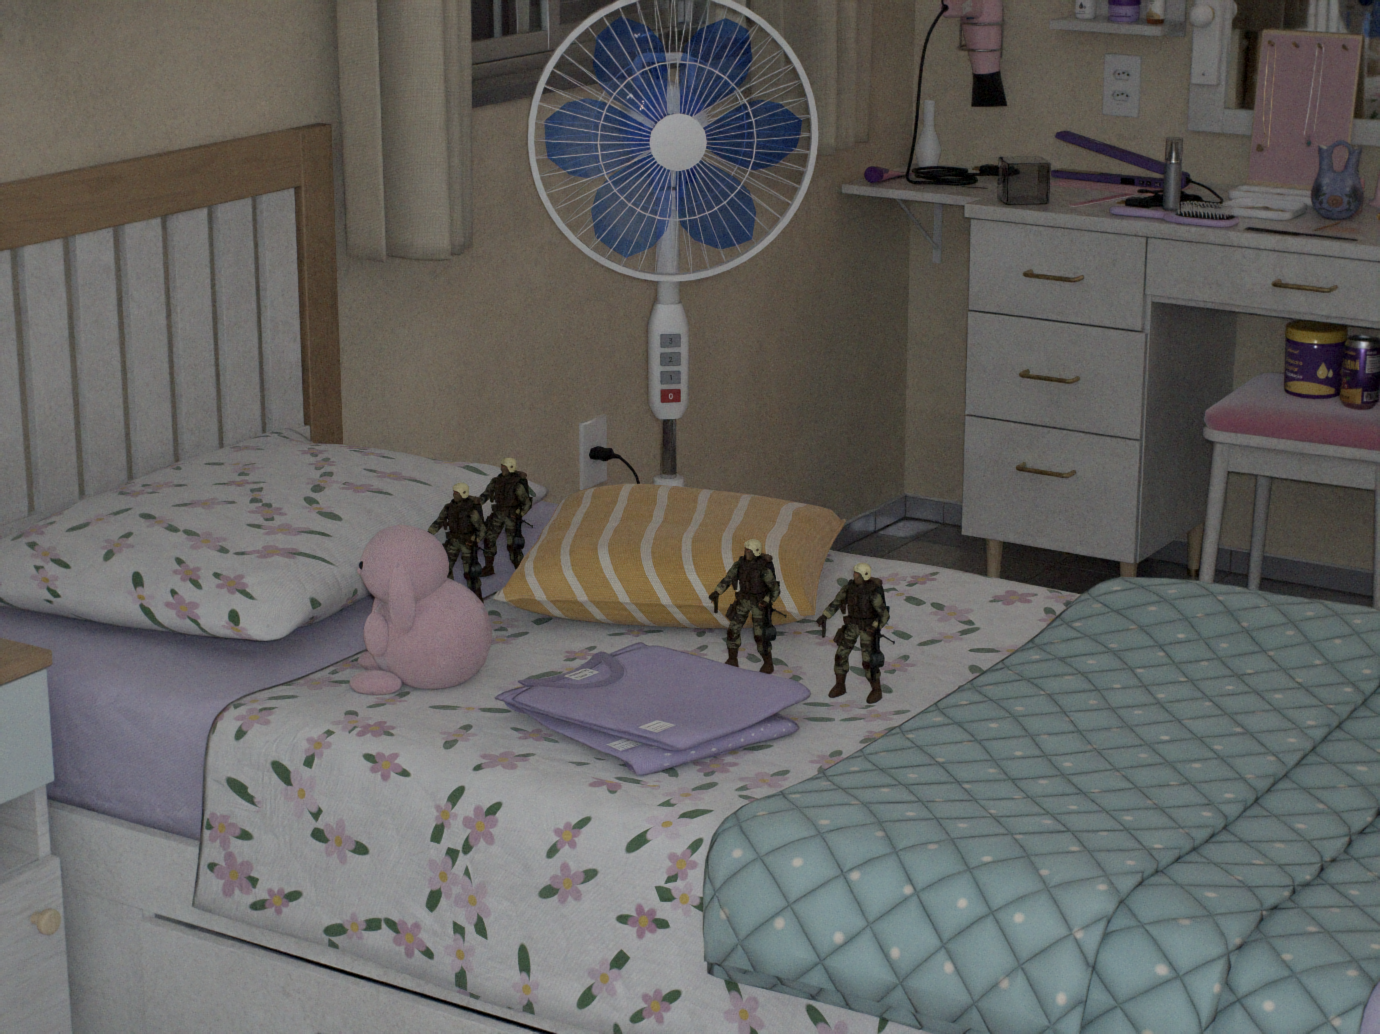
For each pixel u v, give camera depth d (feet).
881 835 8.393
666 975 8.956
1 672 9.792
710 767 9.410
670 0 15.950
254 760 9.785
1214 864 8.387
